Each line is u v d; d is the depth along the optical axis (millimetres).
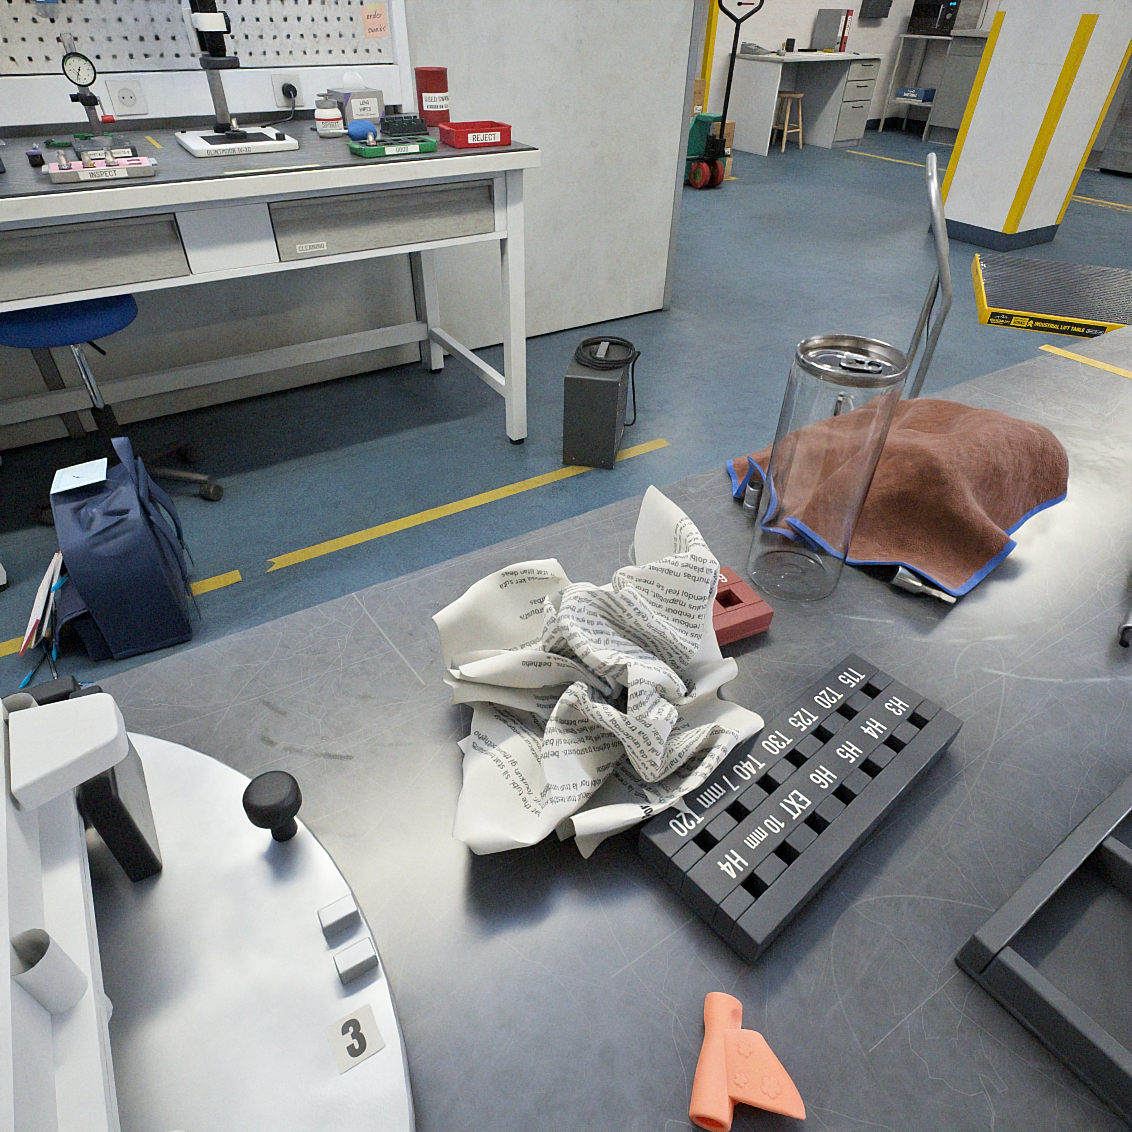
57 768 236
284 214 1659
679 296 3520
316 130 1978
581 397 2107
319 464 2244
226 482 2156
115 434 1947
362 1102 236
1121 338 853
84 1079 192
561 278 2982
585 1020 282
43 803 238
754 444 2379
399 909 315
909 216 4849
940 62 7461
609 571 499
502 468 2240
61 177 1421
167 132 1929
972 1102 262
